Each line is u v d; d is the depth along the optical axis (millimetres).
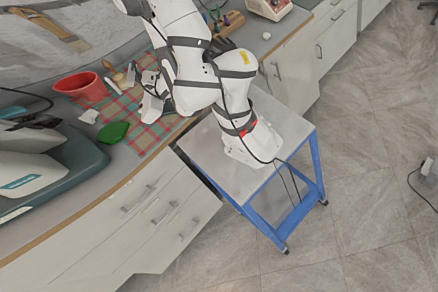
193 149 1084
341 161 2031
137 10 781
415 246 1702
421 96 2415
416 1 3262
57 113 1194
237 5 1692
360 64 2624
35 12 1108
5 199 960
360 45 2783
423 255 1670
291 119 1184
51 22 1136
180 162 1281
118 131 1117
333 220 1785
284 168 1656
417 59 2687
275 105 1225
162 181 1223
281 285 1541
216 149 1090
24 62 1172
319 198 1692
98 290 1397
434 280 1581
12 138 983
